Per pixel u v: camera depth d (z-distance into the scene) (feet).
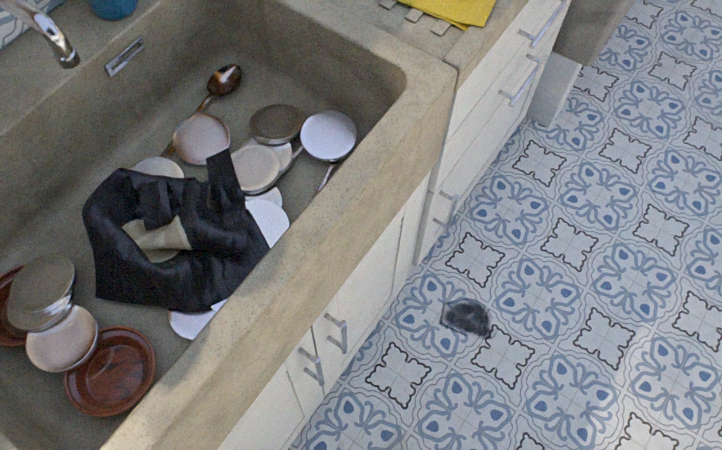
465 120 3.929
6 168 2.979
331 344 4.055
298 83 3.767
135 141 3.613
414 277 5.659
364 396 5.148
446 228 4.809
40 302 2.936
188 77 3.778
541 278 5.672
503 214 5.983
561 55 5.657
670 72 6.863
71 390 2.869
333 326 3.816
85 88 3.140
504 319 5.482
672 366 5.304
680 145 6.397
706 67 6.905
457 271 5.693
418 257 5.290
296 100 3.790
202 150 3.555
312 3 3.276
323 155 3.508
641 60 6.940
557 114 6.447
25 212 3.232
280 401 3.742
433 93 3.001
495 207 6.019
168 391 2.313
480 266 5.721
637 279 5.681
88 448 2.817
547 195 6.091
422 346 5.355
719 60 6.957
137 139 3.619
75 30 3.162
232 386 2.626
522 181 6.164
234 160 3.487
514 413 5.100
